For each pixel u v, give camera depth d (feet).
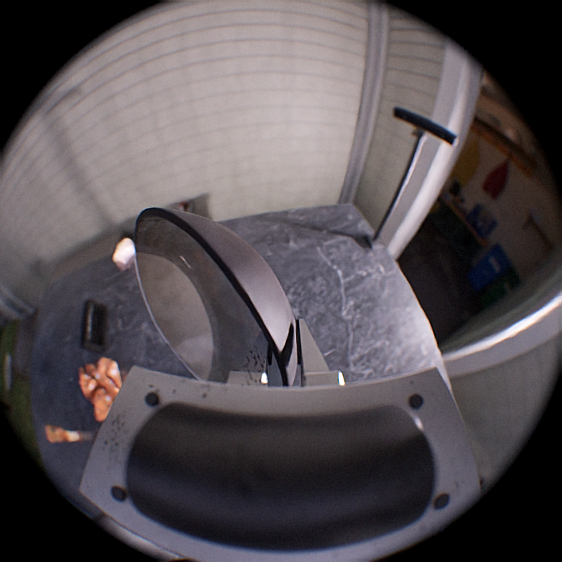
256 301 0.301
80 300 1.580
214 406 0.169
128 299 1.598
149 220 0.458
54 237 2.698
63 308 1.503
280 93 2.269
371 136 3.024
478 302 4.195
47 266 3.164
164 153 2.713
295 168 3.871
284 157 3.566
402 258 5.259
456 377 2.064
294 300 1.581
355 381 1.201
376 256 1.830
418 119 0.710
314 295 1.602
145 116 1.906
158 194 3.428
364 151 3.454
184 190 3.610
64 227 2.711
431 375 0.166
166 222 0.500
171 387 0.185
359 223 2.112
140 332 1.415
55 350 1.165
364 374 1.223
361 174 3.968
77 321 1.423
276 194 4.423
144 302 1.581
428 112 1.404
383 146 2.859
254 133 2.938
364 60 1.507
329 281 1.674
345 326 1.443
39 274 3.117
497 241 3.545
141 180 2.977
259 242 1.942
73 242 3.222
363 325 1.439
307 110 2.650
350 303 1.551
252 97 2.260
